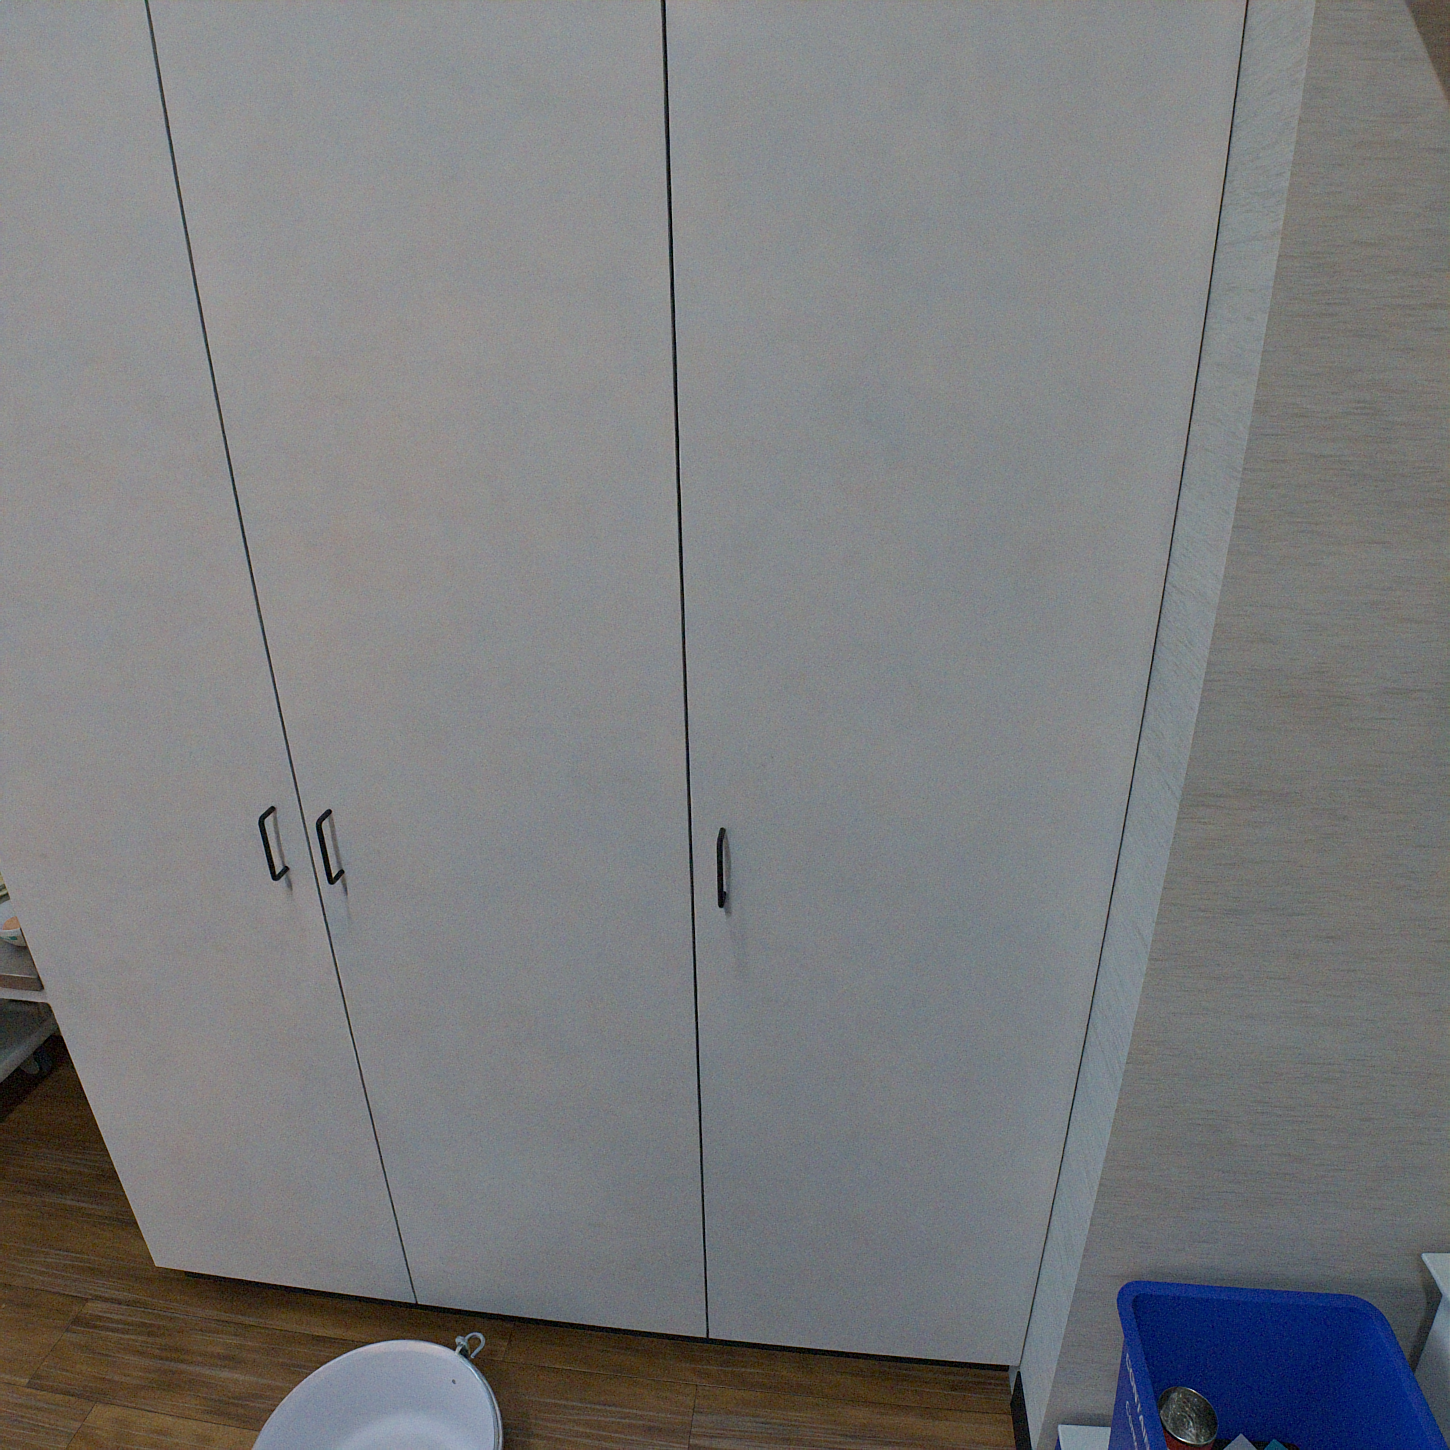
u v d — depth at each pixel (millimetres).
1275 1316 1194
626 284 988
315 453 1100
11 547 1197
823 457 1034
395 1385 1608
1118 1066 1149
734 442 1039
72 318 1070
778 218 946
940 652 1105
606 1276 1615
